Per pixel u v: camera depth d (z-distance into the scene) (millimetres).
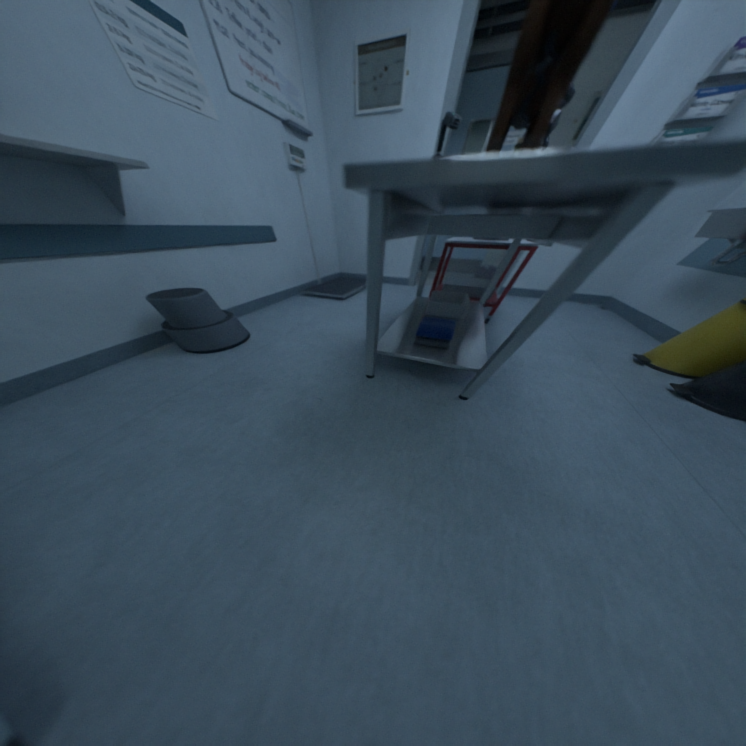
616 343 1352
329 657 355
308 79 1434
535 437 735
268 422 771
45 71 663
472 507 549
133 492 565
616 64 1625
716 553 479
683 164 259
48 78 671
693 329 989
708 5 954
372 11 1228
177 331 1028
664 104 1167
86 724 305
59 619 384
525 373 1057
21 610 392
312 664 349
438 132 1510
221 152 1146
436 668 348
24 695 323
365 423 774
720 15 962
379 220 447
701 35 1006
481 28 1657
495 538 495
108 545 472
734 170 251
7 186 674
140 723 306
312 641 369
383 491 578
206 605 401
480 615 396
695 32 1005
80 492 563
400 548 477
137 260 1005
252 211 1419
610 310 1898
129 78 804
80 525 502
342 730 304
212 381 963
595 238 371
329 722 309
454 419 798
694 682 341
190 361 1097
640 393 943
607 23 1521
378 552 470
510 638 375
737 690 336
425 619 391
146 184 942
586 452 689
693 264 1374
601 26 382
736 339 870
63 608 395
